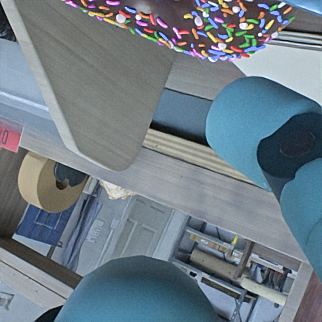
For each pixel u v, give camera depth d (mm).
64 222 4593
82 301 64
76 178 1127
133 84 576
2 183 1150
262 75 349
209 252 6449
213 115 131
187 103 976
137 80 579
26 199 1112
